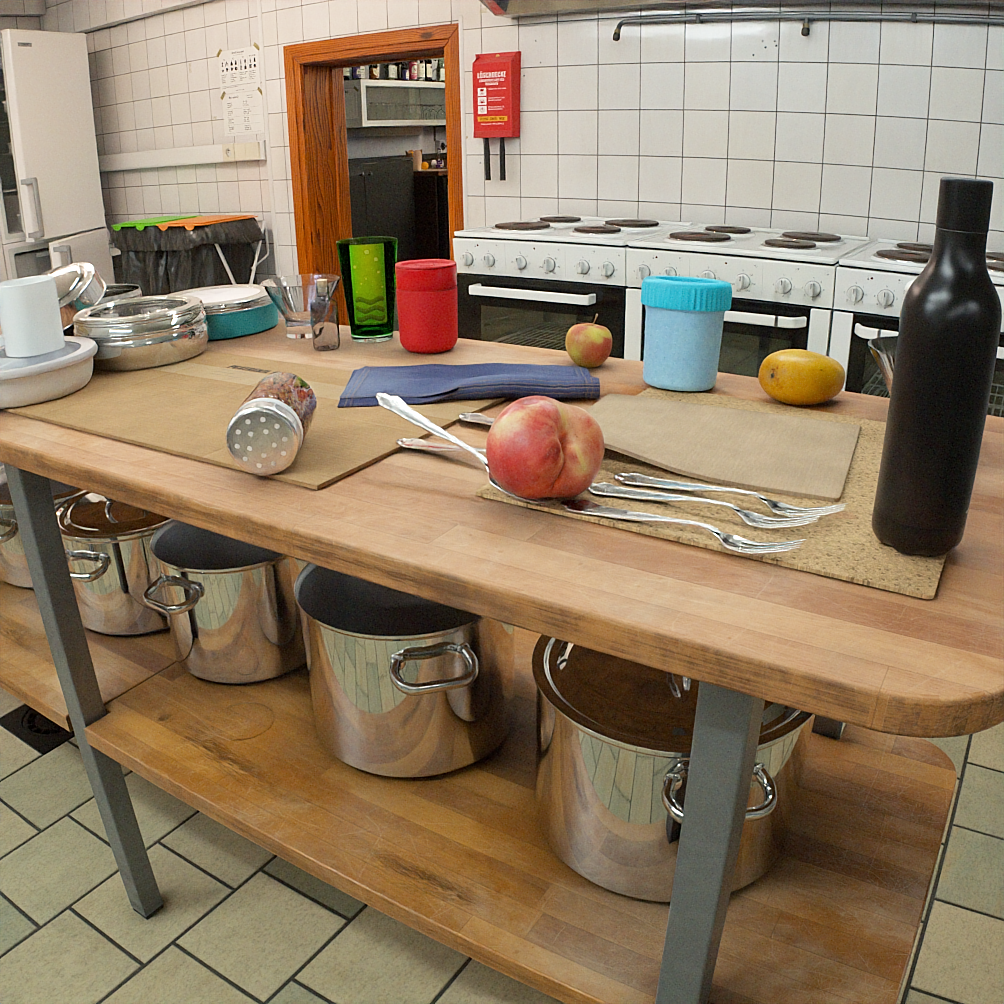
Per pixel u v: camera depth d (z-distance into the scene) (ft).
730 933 2.807
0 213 13.244
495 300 9.244
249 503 2.490
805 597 1.927
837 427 2.917
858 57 8.175
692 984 2.357
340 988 4.114
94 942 4.317
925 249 7.772
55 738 5.946
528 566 2.101
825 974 2.617
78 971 4.133
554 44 9.868
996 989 3.842
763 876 3.035
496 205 11.099
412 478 2.635
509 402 3.323
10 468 3.436
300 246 13.191
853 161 8.610
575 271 8.638
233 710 4.046
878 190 8.583
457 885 3.061
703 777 2.075
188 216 13.830
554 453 2.247
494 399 3.305
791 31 8.427
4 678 4.278
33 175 12.845
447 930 2.880
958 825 4.947
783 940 2.761
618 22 9.366
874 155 8.473
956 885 4.508
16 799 5.337
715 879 2.170
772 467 2.583
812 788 3.450
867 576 1.977
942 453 1.914
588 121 10.023
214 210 14.243
